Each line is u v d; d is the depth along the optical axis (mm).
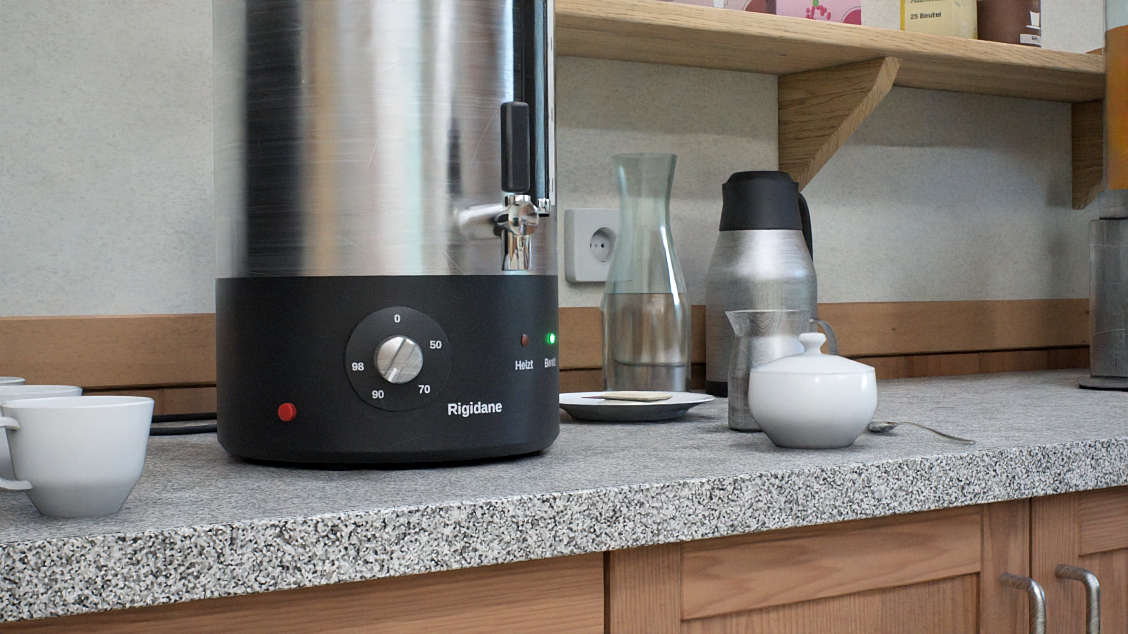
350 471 1038
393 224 1025
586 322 1785
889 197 2064
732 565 1029
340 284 1025
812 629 1077
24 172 1442
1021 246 2210
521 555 905
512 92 1066
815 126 1895
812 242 1988
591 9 1522
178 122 1524
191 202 1532
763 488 1008
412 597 896
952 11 1864
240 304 1064
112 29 1487
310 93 1028
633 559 984
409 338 1017
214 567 802
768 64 1853
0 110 1429
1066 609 1219
